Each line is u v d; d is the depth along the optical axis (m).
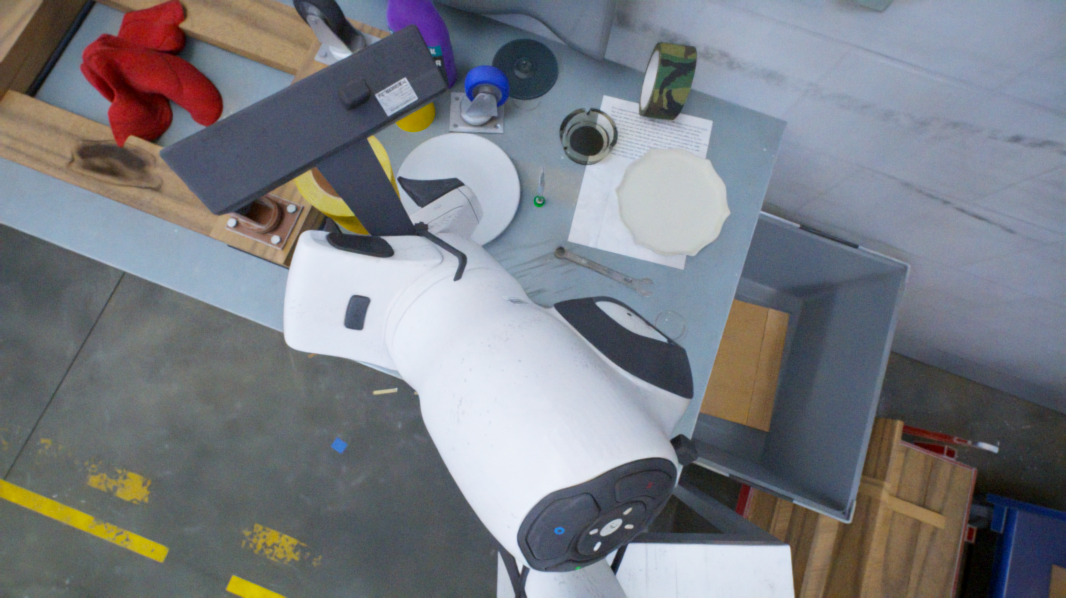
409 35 0.180
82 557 1.376
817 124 0.712
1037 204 0.707
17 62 0.680
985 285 0.966
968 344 1.270
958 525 1.216
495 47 0.742
